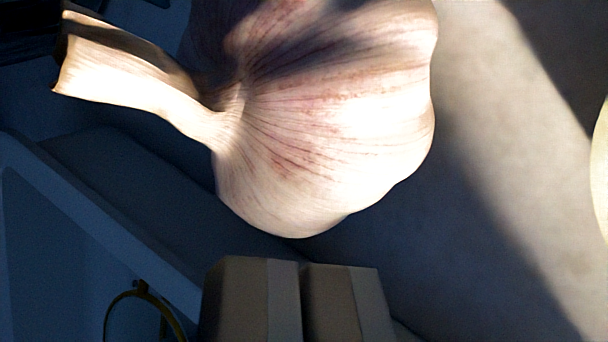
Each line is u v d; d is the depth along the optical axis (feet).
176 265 0.456
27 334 0.708
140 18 0.579
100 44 0.290
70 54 0.284
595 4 0.348
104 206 0.490
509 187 0.417
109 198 0.532
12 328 0.684
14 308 0.671
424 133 0.361
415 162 0.365
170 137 0.609
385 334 0.178
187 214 0.542
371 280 0.201
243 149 0.369
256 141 0.362
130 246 0.472
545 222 0.410
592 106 0.368
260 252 0.524
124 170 0.571
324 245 0.535
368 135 0.342
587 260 0.400
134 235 0.471
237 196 0.384
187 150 0.600
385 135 0.345
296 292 0.190
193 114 0.333
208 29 0.373
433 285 0.481
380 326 0.181
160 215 0.531
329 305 0.187
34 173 0.526
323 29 0.331
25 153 0.526
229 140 0.369
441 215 0.456
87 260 0.728
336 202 0.369
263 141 0.359
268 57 0.340
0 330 0.701
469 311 0.469
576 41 0.361
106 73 0.295
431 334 0.498
